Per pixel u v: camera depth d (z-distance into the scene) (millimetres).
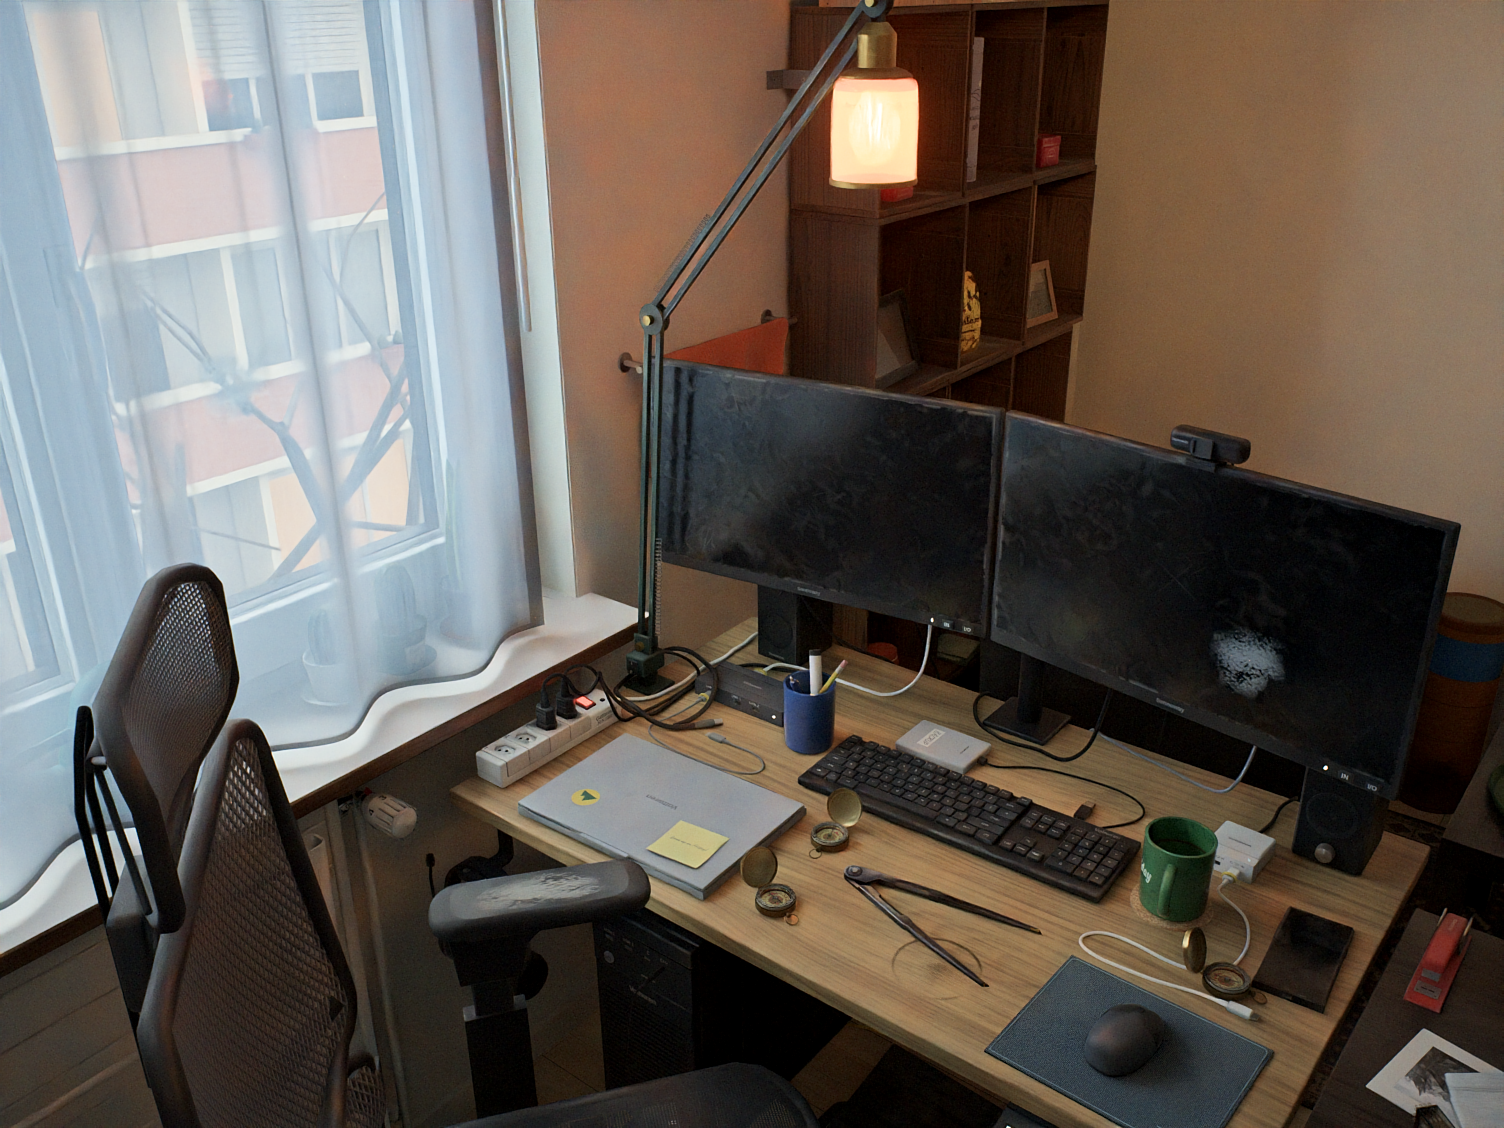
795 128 1569
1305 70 2846
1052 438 1608
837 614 2570
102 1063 1581
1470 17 2629
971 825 1696
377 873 1960
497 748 1851
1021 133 2589
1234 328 3121
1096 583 1623
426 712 1826
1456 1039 1375
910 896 1598
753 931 1542
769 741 1926
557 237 1932
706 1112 1524
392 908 2002
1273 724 1500
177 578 1059
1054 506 1636
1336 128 2845
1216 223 3068
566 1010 2389
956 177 2404
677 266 1756
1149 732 2357
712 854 1646
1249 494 1440
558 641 2018
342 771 1692
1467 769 2961
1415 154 2767
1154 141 3096
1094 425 3429
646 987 1784
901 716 1987
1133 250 3213
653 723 1952
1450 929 1469
